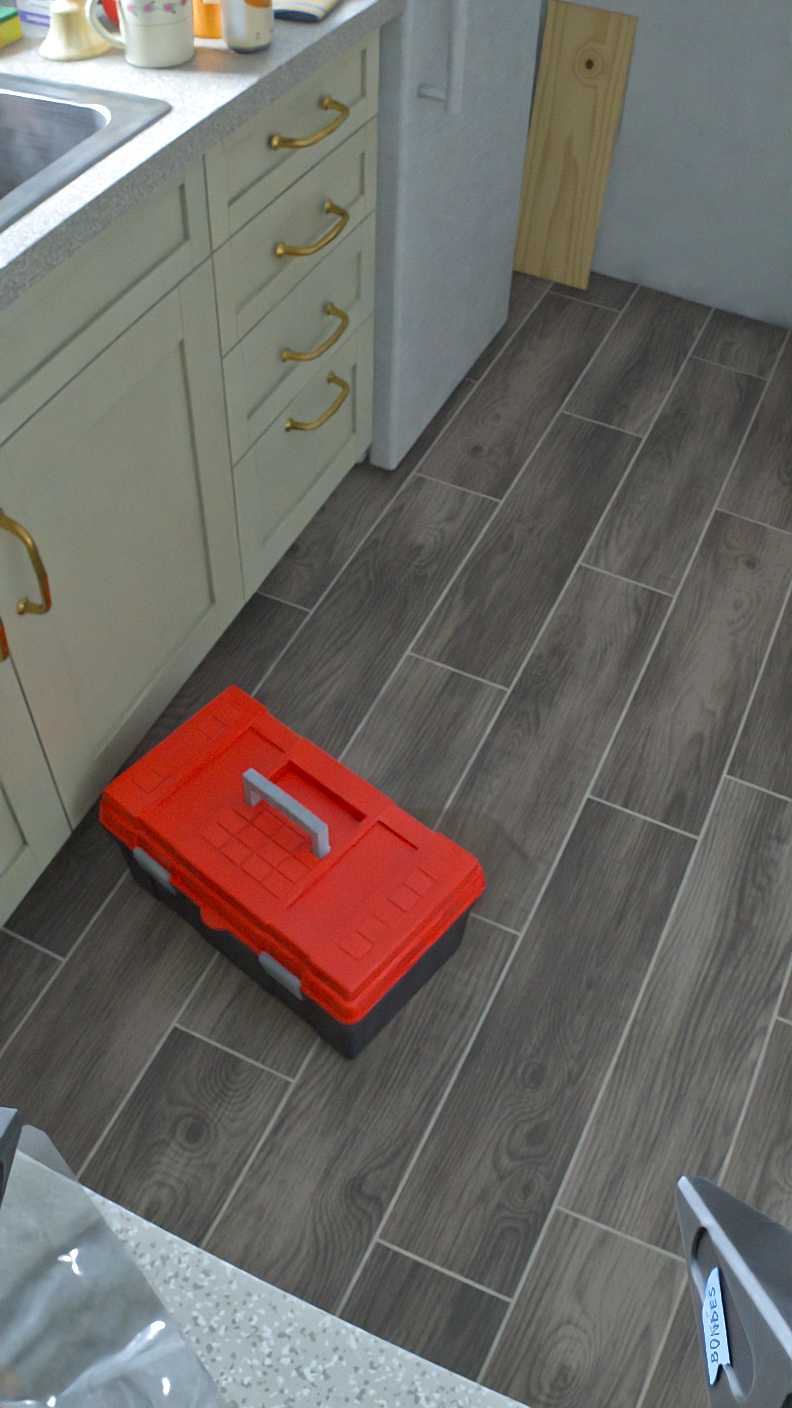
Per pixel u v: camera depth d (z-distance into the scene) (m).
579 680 1.848
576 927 1.582
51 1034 1.466
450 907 1.377
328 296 1.643
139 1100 1.418
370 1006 1.325
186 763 1.461
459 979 1.532
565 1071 1.456
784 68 2.070
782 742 1.783
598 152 2.320
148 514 1.411
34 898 1.587
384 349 1.879
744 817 1.697
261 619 1.911
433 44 1.538
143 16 1.150
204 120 1.123
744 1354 0.126
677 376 2.354
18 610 1.211
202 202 1.236
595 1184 1.367
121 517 1.356
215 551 1.603
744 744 1.779
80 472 1.241
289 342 1.586
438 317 1.986
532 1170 1.377
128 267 1.174
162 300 1.243
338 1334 0.461
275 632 1.894
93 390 1.190
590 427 2.238
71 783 1.462
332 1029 1.402
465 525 2.058
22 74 1.196
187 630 1.632
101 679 1.455
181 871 1.396
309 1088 1.435
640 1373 1.230
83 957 1.535
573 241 2.473
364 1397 0.445
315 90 1.374
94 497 1.286
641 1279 1.296
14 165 1.232
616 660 1.876
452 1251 1.315
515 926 1.581
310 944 1.315
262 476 1.671
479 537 2.042
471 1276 1.297
